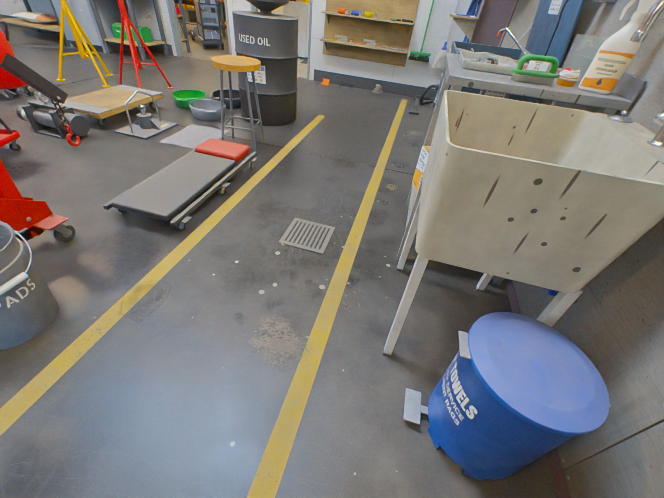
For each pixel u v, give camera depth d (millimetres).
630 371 796
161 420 986
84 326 1212
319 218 1926
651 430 710
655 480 678
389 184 2343
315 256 1650
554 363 751
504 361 748
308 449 961
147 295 1353
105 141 2462
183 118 3006
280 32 2609
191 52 5441
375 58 4330
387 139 3094
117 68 4153
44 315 1173
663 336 736
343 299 1438
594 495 813
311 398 1080
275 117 3026
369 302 1439
